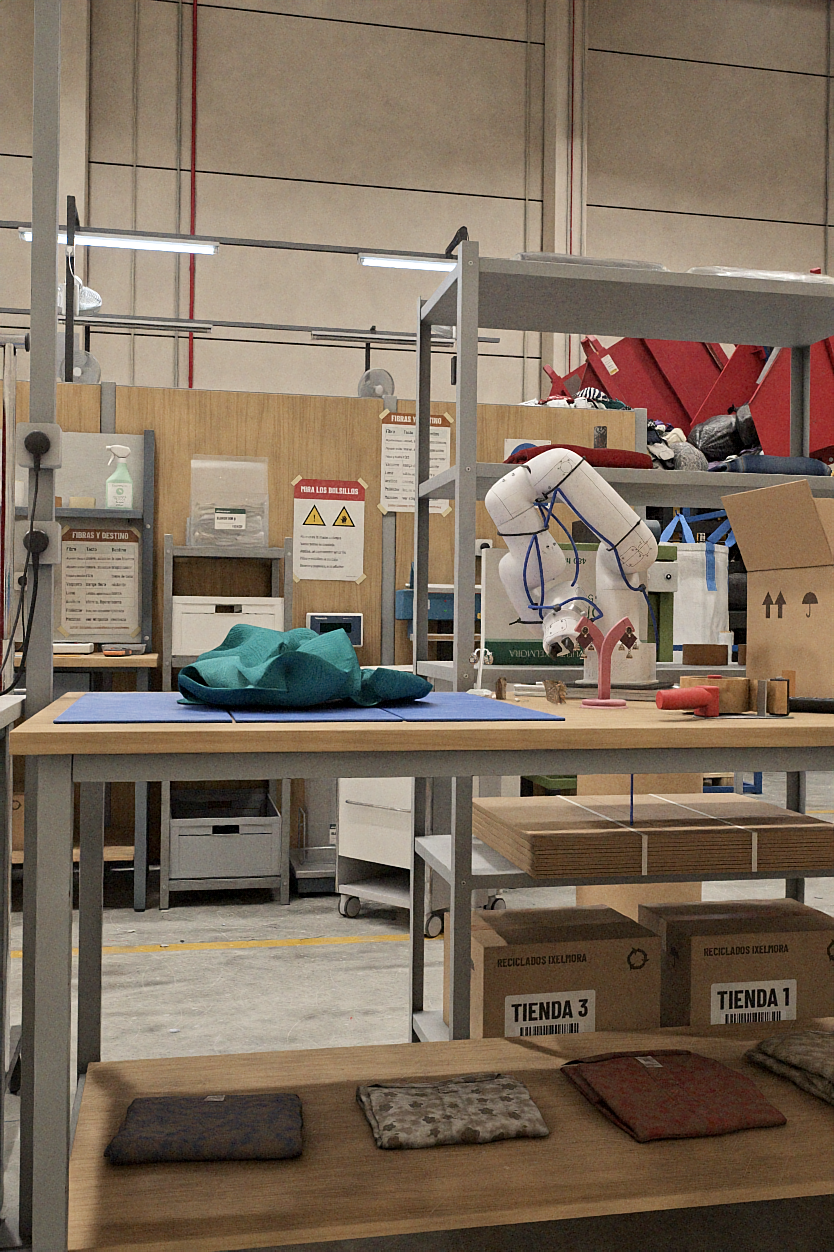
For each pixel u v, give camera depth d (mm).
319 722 1602
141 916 4160
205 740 1468
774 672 2155
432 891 3910
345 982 3427
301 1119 1864
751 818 2635
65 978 1463
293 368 14534
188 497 4901
